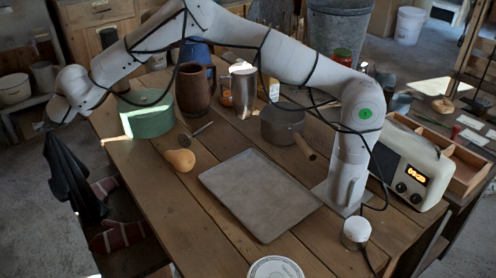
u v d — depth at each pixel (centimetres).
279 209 87.3
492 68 203.1
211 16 67.4
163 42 67.5
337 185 84.2
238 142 110.9
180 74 112.9
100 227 121.3
